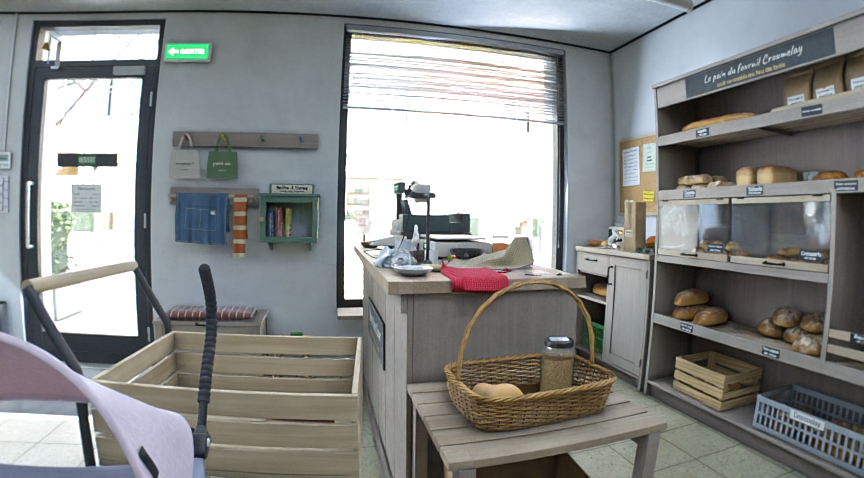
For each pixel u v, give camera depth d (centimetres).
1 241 247.9
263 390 112.9
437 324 133.0
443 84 321.9
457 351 134.6
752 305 214.8
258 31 288.9
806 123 169.4
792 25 187.0
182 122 278.5
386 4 283.7
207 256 284.0
